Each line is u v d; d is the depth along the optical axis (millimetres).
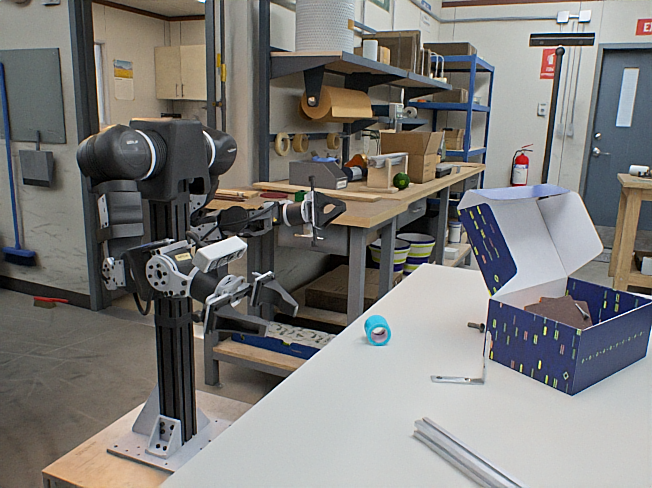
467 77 5703
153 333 3086
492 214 1027
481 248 1077
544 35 1485
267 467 735
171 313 1199
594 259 5132
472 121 5773
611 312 1178
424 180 3092
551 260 1240
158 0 6080
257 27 2635
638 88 5165
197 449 1254
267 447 780
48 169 3225
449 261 4122
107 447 1248
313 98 2799
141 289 863
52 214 3387
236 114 2677
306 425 839
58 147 3245
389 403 913
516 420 873
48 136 3245
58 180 3302
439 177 3392
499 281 1048
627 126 5268
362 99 3225
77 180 3233
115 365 2682
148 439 1285
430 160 3168
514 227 1209
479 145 5793
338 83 3571
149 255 836
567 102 5356
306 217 1266
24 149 3320
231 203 2203
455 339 1191
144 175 1044
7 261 3673
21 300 3534
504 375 1028
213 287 758
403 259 3467
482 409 904
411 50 3485
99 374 2584
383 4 4129
